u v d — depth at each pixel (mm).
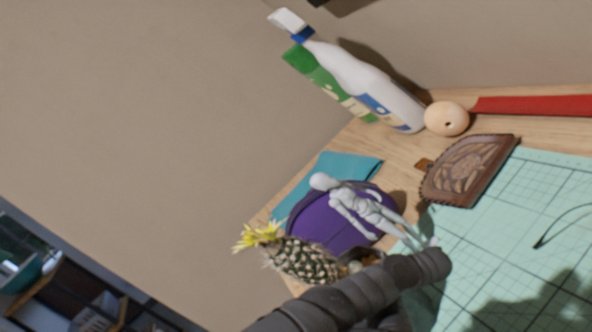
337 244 401
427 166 457
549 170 330
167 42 746
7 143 648
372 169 548
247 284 706
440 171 423
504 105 461
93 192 670
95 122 691
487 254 301
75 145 676
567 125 363
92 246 653
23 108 664
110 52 717
